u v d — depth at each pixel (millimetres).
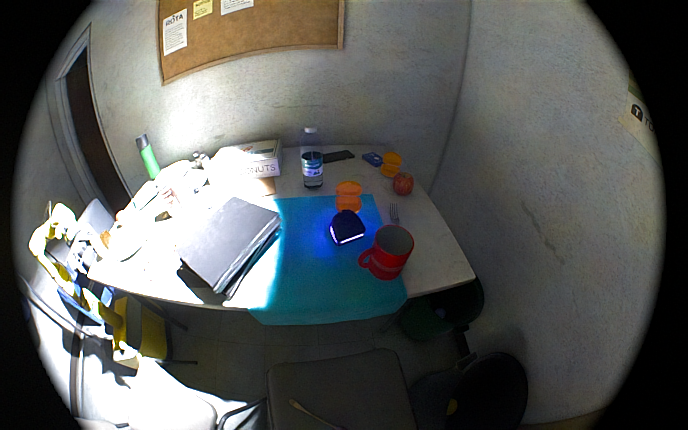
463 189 872
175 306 918
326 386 420
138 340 468
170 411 229
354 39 566
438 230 508
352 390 412
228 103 687
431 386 518
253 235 391
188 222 494
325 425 328
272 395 386
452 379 427
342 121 843
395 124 873
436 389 461
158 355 561
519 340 433
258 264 412
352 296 367
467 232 861
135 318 544
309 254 440
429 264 426
